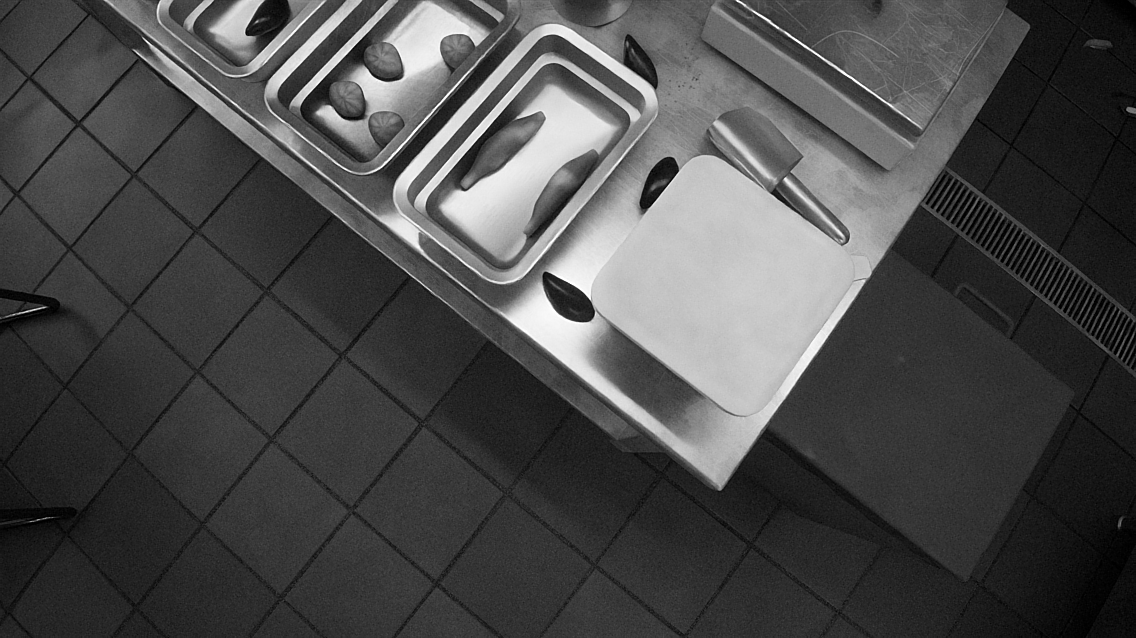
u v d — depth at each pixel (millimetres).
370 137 736
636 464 1526
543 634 1453
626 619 1458
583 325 695
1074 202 1662
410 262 1414
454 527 1497
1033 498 1511
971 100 751
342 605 1461
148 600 1457
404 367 1569
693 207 582
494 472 1521
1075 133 1703
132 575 1468
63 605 1451
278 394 1555
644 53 735
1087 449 1531
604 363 687
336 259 1623
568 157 732
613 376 684
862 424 913
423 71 753
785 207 580
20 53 1747
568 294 678
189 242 1631
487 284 704
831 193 726
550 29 693
